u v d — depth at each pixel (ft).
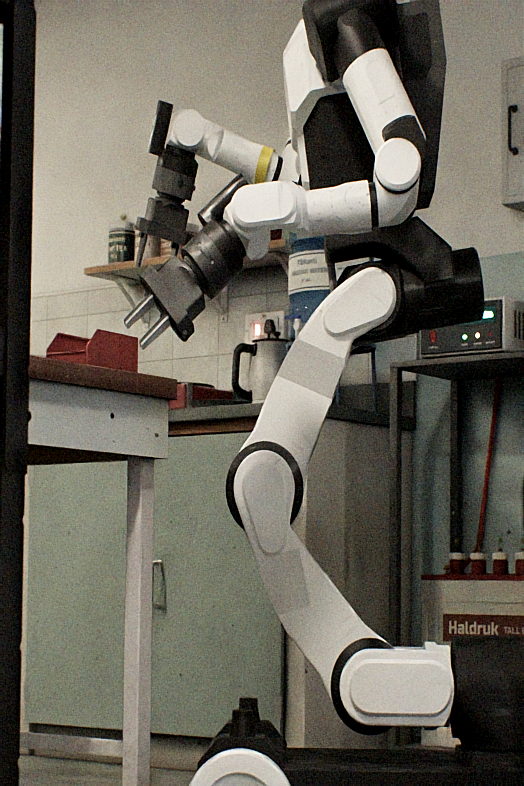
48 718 17.462
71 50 20.428
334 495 16.032
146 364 19.343
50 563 17.581
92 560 17.218
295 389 10.539
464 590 15.584
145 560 11.247
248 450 10.465
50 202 20.489
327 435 15.979
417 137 9.711
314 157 10.508
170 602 16.544
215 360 18.717
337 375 10.483
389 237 10.547
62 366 10.578
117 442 10.993
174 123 12.071
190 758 16.435
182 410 16.553
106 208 19.908
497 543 16.420
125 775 11.169
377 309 10.435
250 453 10.443
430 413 16.980
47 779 15.494
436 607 15.749
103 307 19.813
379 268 10.529
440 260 10.529
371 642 10.366
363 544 16.368
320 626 10.433
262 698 15.781
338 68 10.019
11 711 7.051
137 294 19.495
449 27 17.123
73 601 17.346
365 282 10.449
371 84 9.848
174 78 19.375
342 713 10.338
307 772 9.806
